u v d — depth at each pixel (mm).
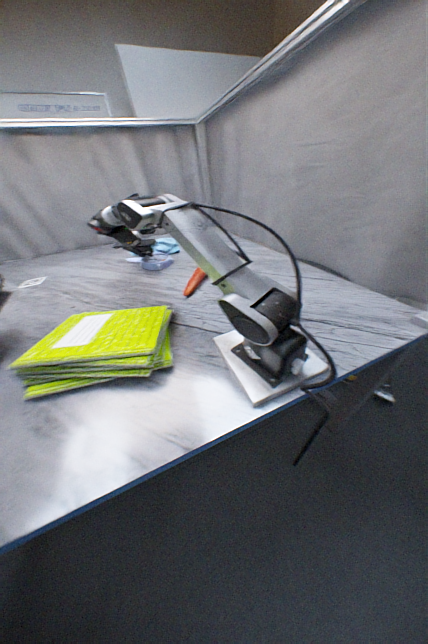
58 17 997
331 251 583
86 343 340
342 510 609
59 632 479
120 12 1059
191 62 1089
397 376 969
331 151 470
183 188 1092
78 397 301
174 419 261
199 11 1160
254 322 230
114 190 1002
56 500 202
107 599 512
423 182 340
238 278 260
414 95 324
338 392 926
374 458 709
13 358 387
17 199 877
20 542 191
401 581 498
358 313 413
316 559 537
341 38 377
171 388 301
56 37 1027
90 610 501
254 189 787
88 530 619
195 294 540
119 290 601
